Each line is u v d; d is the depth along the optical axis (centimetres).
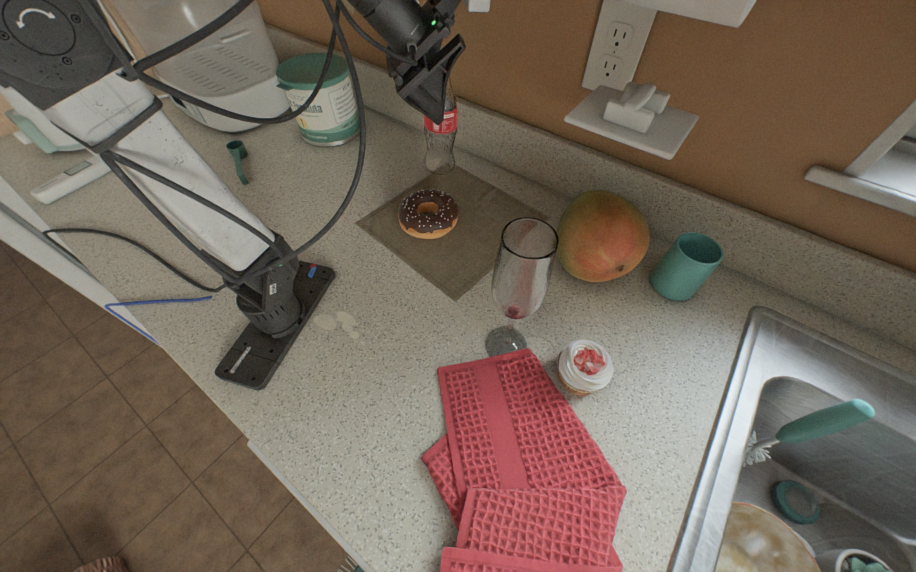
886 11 34.5
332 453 41.8
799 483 56.2
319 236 35.7
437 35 41.9
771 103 43.8
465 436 42.3
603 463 40.3
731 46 42.7
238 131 80.5
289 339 49.1
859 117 40.1
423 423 43.9
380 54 76.3
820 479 55.7
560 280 57.0
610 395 46.2
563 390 46.5
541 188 70.3
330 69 70.6
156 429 129.6
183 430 129.6
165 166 29.3
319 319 52.2
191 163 30.8
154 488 118.8
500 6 55.4
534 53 57.0
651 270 58.5
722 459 41.7
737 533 52.2
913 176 43.7
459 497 38.3
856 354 49.6
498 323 52.3
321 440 42.6
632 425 44.0
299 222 63.9
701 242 52.4
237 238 37.2
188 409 133.9
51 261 96.7
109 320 155.8
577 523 36.4
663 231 61.4
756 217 51.6
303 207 66.2
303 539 111.2
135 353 146.9
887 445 45.9
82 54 21.4
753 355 49.5
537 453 41.3
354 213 65.5
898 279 46.0
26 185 68.9
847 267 48.5
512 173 72.8
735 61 43.3
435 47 49.0
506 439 42.1
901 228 44.2
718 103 47.0
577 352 44.4
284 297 44.7
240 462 123.6
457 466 40.3
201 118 77.3
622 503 38.0
